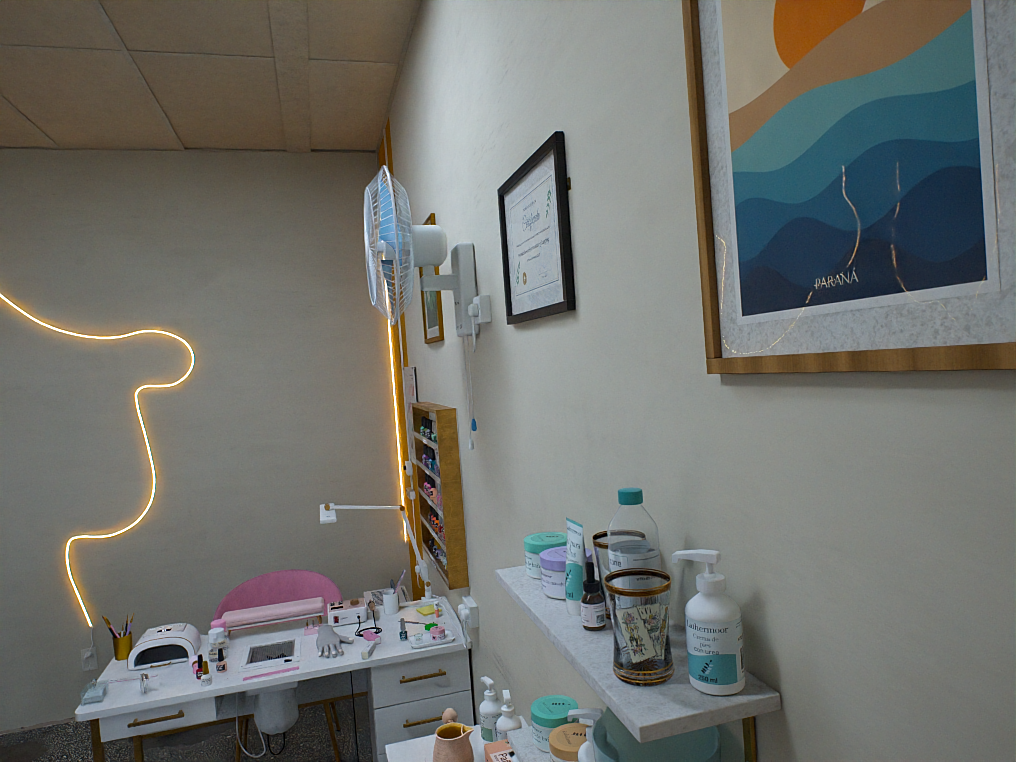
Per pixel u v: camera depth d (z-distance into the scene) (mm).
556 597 1073
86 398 3656
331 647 2406
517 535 1726
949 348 492
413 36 2605
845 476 624
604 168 1065
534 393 1499
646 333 974
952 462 517
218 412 3833
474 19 1737
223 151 3822
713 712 715
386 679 2361
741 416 770
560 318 1306
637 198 968
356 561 4045
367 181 4043
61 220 3617
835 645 653
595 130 1087
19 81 2805
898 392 560
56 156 3608
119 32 2479
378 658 2335
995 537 488
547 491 1465
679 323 884
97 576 3677
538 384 1467
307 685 2725
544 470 1474
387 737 2363
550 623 978
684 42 792
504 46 1512
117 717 2136
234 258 3849
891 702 592
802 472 679
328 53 2757
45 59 2637
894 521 574
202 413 3811
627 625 775
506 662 1946
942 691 541
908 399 551
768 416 724
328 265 3987
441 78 2176
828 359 609
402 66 2912
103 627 3687
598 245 1110
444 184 2261
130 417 3714
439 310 2468
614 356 1084
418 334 3078
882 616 594
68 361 3631
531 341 1491
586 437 1225
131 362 3713
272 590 3309
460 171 2021
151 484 3744
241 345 3863
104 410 3679
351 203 4020
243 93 3088
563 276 1226
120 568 3707
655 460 978
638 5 923
